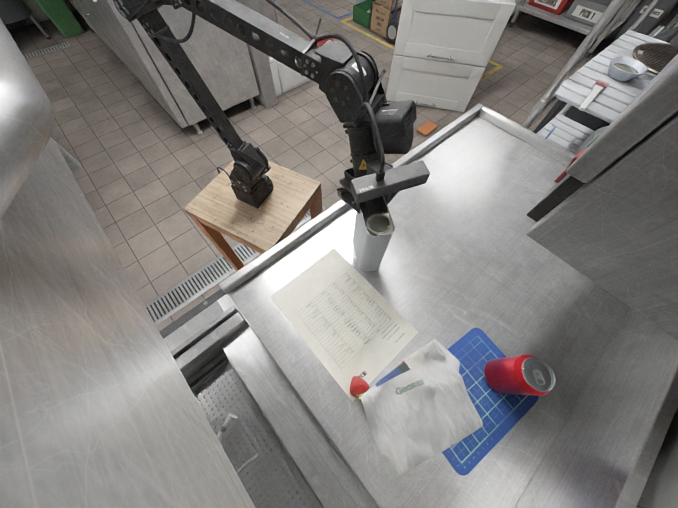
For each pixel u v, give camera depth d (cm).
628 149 20.9
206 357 58.8
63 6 279.1
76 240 15.8
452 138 89.0
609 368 51.5
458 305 60.8
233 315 59.2
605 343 57.1
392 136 39.8
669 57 94.0
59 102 238.7
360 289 62.4
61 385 8.3
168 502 8.8
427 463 46.7
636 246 24.3
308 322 58.5
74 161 27.3
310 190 89.8
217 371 62.9
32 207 14.0
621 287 27.5
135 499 7.9
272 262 65.6
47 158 20.8
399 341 56.8
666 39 127.9
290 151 211.1
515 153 85.7
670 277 23.7
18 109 9.4
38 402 7.4
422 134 221.3
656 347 46.9
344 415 50.1
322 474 48.6
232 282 59.8
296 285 62.7
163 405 12.2
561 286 63.4
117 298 15.3
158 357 14.8
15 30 303.2
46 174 18.5
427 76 220.1
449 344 56.6
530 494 43.5
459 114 236.8
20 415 6.7
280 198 88.0
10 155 9.0
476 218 72.9
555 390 52.6
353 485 47.9
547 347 56.5
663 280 24.3
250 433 57.1
